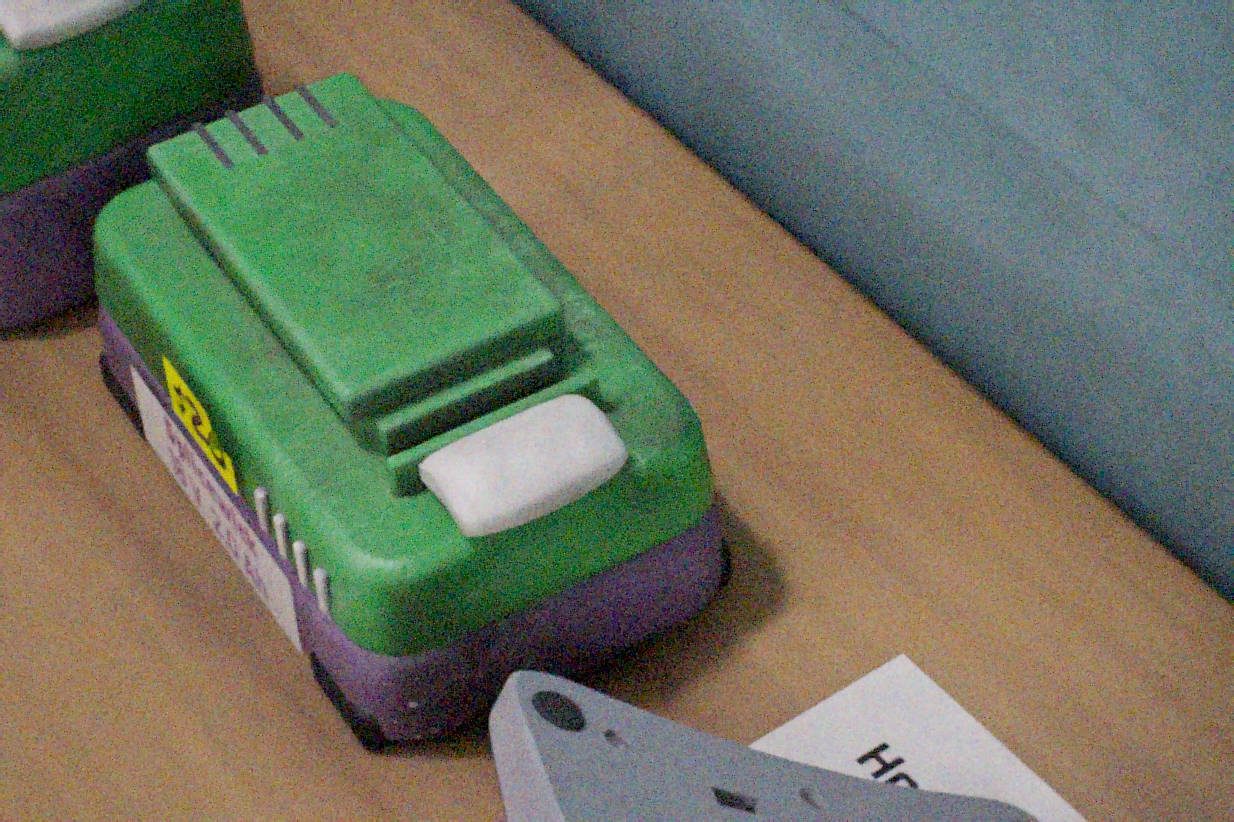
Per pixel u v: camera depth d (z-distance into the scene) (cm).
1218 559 58.4
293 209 58.2
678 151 68.2
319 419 56.0
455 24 72.1
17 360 64.3
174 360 58.2
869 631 57.5
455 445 54.1
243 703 57.0
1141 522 60.2
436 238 57.4
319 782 55.5
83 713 57.0
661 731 49.1
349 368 54.9
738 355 63.2
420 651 54.2
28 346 64.6
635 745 48.3
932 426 61.4
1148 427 58.5
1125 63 54.0
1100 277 57.7
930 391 62.2
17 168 62.3
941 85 59.5
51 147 62.5
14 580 59.6
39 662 58.0
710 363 63.1
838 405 62.0
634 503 55.0
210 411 57.3
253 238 57.7
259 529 57.1
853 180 64.0
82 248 64.3
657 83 69.6
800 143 65.2
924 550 58.9
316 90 60.9
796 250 65.6
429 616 53.8
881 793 50.9
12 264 63.5
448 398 55.2
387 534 53.8
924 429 61.4
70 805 55.4
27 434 62.6
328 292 56.4
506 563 54.1
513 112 69.6
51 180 63.0
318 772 55.7
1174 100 53.3
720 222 66.4
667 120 70.0
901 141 61.6
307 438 55.7
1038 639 57.1
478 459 53.5
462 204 58.1
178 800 55.4
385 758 55.9
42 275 64.0
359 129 59.9
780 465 60.8
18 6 60.7
